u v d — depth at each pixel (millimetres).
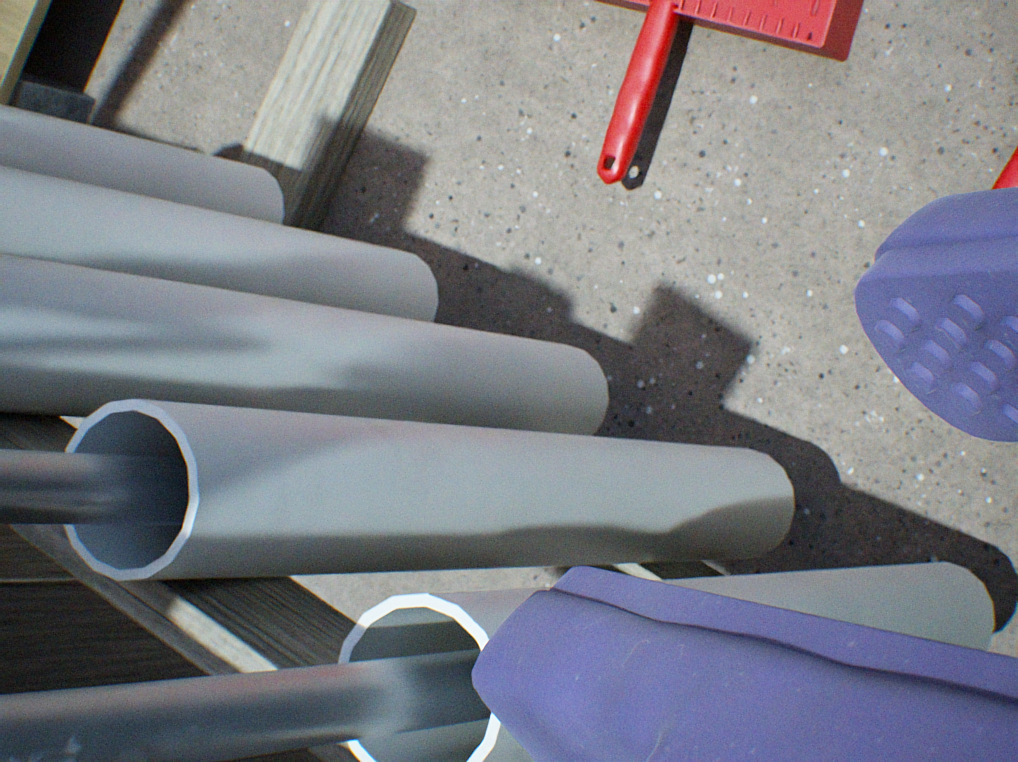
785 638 118
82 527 770
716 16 1461
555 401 1249
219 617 777
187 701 567
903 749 98
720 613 126
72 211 1058
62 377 871
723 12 1459
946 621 1100
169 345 925
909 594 1063
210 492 745
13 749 501
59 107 1699
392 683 657
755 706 112
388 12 1554
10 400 859
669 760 114
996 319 146
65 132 1246
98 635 1358
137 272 1106
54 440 889
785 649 115
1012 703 95
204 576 778
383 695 651
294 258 1231
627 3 1461
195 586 797
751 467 1205
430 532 884
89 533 772
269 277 1208
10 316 835
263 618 798
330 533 818
